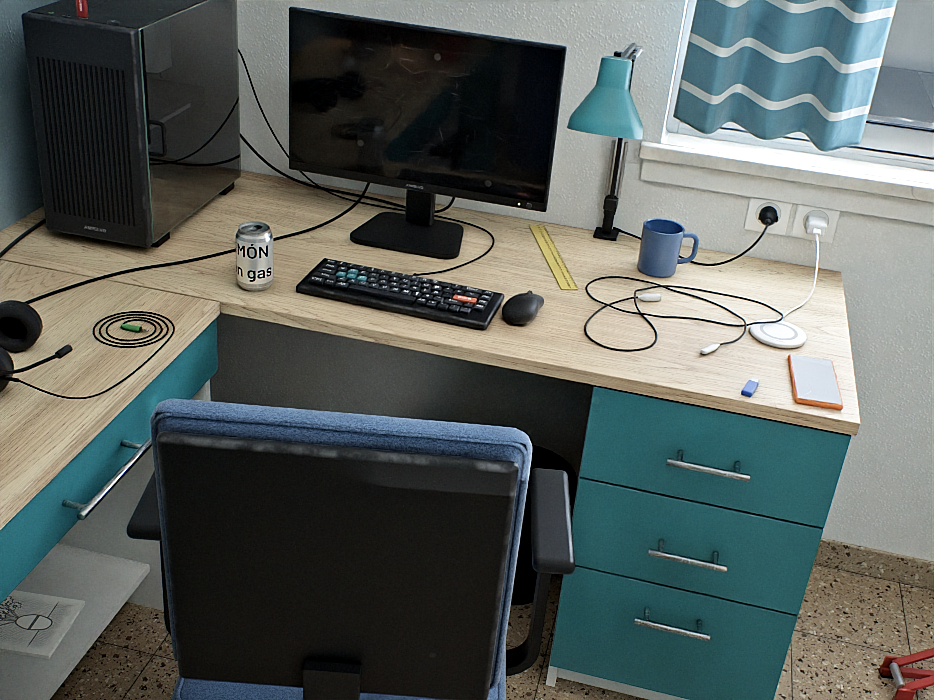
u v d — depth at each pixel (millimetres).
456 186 2202
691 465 1841
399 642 1373
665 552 1940
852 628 2450
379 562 1298
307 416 1229
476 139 2146
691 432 1860
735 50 2075
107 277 1998
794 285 2222
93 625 2106
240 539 1285
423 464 1213
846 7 1983
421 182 2216
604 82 1821
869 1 1943
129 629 2266
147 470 2150
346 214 2352
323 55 2142
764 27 2063
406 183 2225
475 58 2074
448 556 1288
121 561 2267
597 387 1864
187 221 2250
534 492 1660
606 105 1809
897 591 2574
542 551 1538
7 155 2112
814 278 2172
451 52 2079
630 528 1980
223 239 2188
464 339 1910
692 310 2084
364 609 1343
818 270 2297
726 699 2107
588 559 2034
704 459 1878
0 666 2002
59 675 1994
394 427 1227
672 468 1902
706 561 1928
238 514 1263
